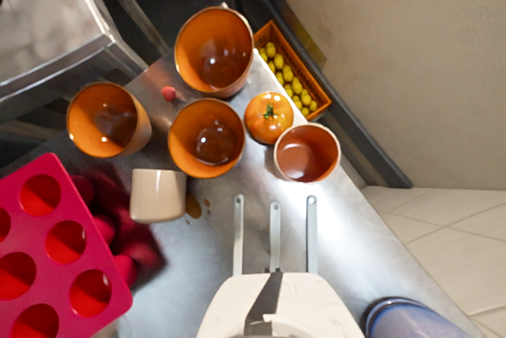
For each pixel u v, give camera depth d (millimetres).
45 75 318
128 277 288
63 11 300
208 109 247
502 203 490
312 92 1005
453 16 410
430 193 668
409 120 604
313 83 882
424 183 715
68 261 280
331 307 100
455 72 451
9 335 279
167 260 302
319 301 106
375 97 660
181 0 1309
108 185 324
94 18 292
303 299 108
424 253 457
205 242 293
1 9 314
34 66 305
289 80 935
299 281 138
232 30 247
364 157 940
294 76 1007
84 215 272
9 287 297
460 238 449
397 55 524
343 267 259
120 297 258
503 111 433
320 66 816
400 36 496
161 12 1331
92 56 316
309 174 269
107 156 247
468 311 329
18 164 351
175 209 243
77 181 306
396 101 602
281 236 274
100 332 314
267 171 281
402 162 739
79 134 267
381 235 253
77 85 352
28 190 297
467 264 392
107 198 323
